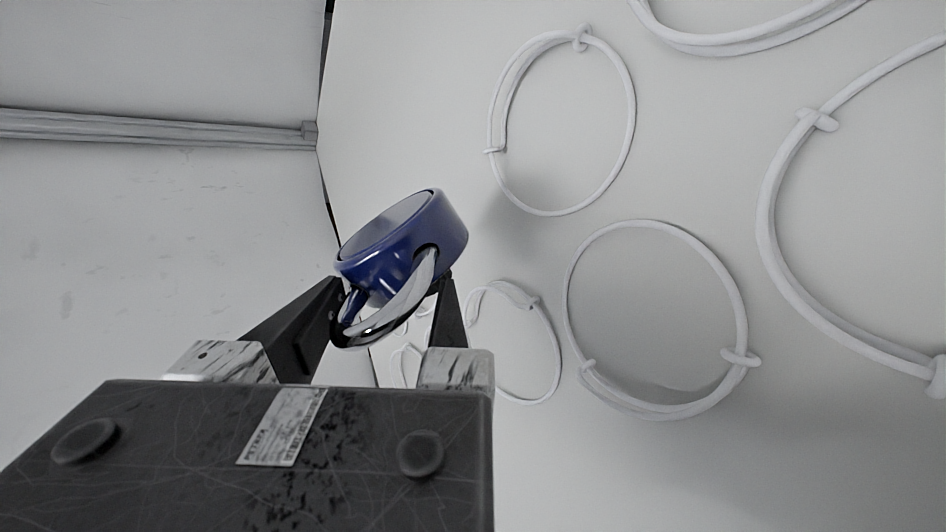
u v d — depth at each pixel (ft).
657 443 0.409
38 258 1.052
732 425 0.341
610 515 0.485
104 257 1.126
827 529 0.293
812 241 0.274
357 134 1.104
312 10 1.170
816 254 0.273
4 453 0.859
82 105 1.140
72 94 1.093
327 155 1.445
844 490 0.280
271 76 1.290
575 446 0.520
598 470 0.490
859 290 0.257
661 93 0.348
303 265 1.409
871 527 0.271
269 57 1.240
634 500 0.448
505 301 0.607
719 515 0.364
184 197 1.301
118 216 1.188
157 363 1.078
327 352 1.303
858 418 0.267
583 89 0.420
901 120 0.230
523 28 0.482
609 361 0.448
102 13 0.973
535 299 0.520
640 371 0.414
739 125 0.301
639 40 0.358
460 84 0.620
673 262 0.363
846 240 0.259
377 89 0.923
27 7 0.906
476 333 0.701
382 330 0.268
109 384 0.173
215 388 0.172
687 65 0.326
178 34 1.081
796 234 0.281
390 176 0.939
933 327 0.232
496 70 0.539
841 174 0.256
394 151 0.893
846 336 0.239
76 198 1.135
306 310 0.305
